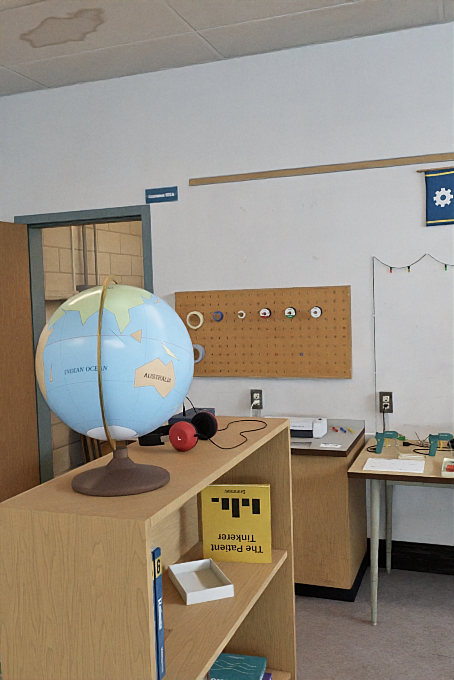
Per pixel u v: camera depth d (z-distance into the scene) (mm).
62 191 4304
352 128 3641
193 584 1692
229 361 3949
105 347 1123
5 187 4455
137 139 4095
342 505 3225
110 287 1217
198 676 1285
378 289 3650
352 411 3745
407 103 3534
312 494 3274
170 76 3992
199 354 4013
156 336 1160
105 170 4186
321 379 3794
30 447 4399
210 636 1434
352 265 3691
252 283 3899
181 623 1495
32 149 4362
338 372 3727
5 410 4194
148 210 4088
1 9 3127
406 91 3531
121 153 4139
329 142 3690
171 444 1533
